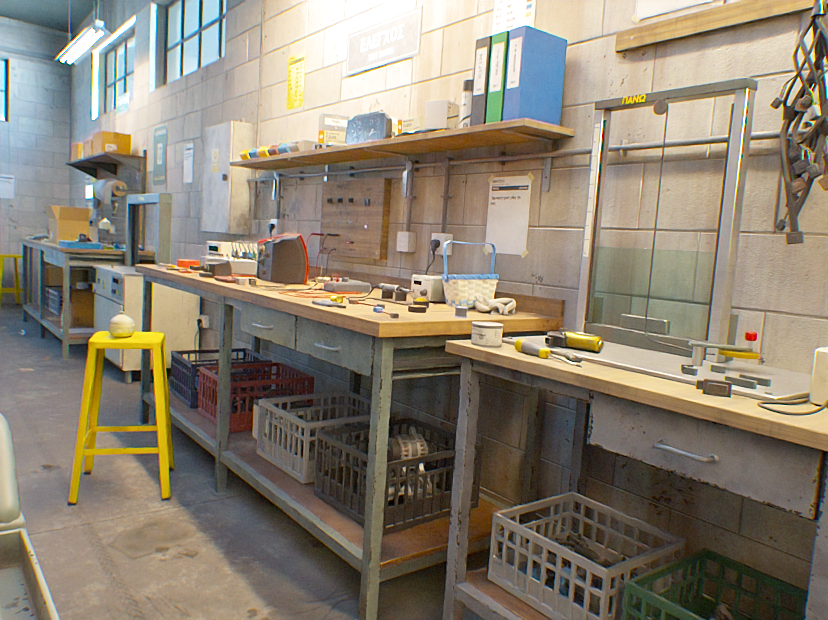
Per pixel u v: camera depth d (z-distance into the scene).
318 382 3.571
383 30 3.041
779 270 1.678
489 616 1.725
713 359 1.637
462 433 1.795
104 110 7.861
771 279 1.694
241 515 2.630
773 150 1.687
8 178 8.474
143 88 6.120
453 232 2.676
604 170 1.922
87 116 8.008
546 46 2.118
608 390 1.377
